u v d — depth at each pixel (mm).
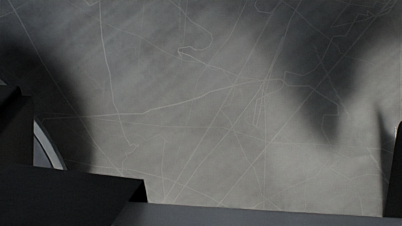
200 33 156
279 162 163
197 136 162
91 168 164
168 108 161
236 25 156
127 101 160
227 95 160
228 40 157
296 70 158
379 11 155
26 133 115
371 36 156
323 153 163
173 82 159
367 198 165
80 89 160
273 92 159
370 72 158
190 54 158
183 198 166
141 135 162
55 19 156
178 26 156
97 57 158
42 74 159
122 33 157
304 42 157
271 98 160
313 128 161
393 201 118
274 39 156
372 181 164
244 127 161
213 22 156
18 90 117
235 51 157
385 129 161
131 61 158
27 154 117
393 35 156
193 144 163
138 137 162
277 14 155
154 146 163
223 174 164
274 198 165
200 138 162
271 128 161
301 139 162
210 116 161
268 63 158
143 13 155
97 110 161
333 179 164
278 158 163
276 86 159
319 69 158
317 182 164
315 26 156
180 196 166
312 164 163
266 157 163
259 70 158
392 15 155
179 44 157
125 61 158
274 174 164
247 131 162
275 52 157
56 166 141
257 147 163
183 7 155
